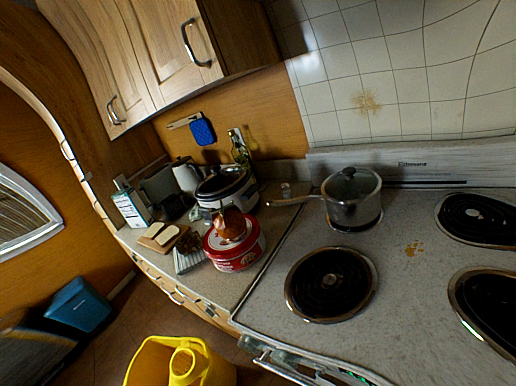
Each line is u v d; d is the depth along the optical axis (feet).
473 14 1.194
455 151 1.549
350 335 1.079
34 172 4.313
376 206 1.791
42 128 4.432
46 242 4.471
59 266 4.670
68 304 4.156
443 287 1.041
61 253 4.739
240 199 2.457
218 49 1.477
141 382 2.500
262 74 2.508
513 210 1.245
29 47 2.442
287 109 2.617
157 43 1.665
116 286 6.176
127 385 2.335
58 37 2.640
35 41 2.482
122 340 4.290
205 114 3.396
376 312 1.144
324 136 2.529
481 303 0.888
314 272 1.620
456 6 1.204
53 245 4.591
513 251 1.068
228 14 1.527
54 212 4.634
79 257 5.189
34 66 2.454
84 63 2.751
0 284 4.018
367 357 0.902
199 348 2.973
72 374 3.988
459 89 1.416
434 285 1.083
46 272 4.454
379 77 1.815
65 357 4.171
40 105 2.704
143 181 3.668
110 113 3.005
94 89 2.989
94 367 3.899
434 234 1.430
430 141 1.790
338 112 2.271
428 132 1.802
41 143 4.420
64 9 2.153
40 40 2.513
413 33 1.389
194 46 1.500
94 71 2.646
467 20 1.212
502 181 1.440
